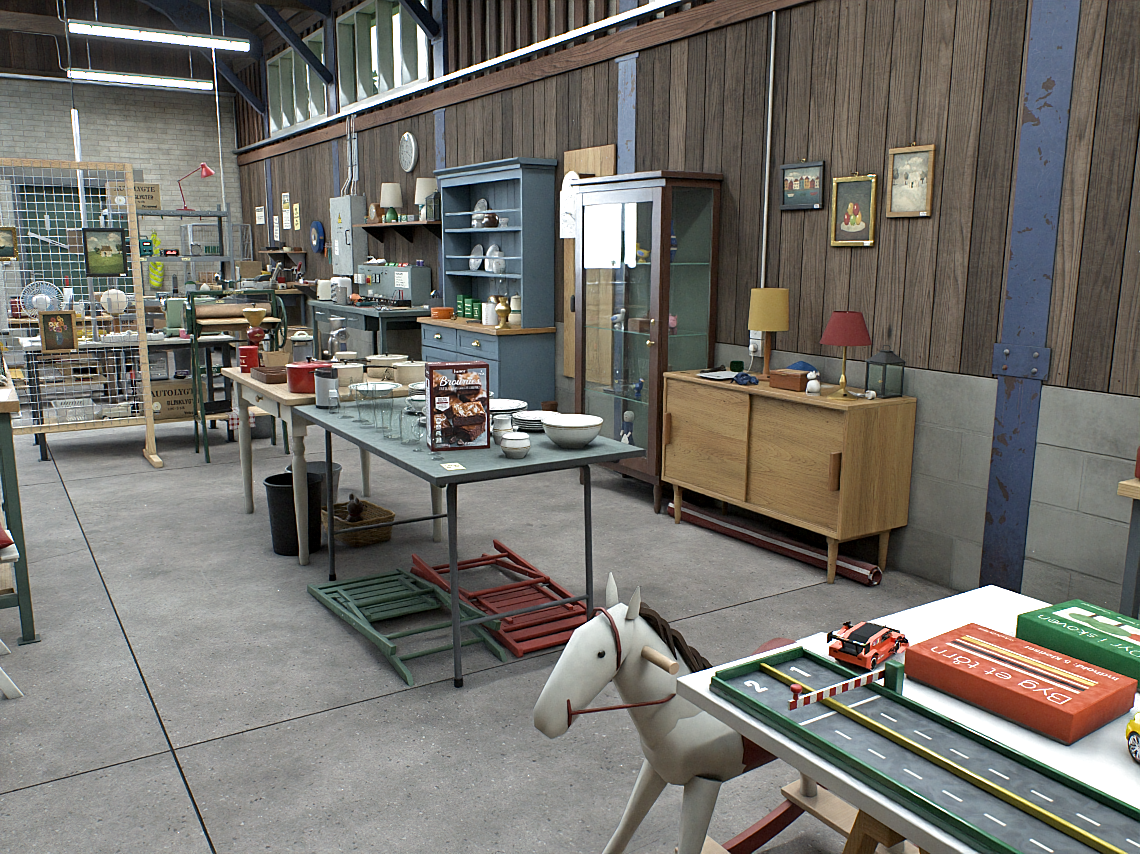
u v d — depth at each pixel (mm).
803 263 4466
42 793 2456
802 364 4342
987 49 3579
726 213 4880
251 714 2874
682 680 1464
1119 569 3345
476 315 7053
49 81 11829
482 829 2310
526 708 2917
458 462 2938
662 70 5200
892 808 1132
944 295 3835
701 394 4549
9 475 3268
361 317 7727
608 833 2296
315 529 4379
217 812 2376
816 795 2221
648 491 5518
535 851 2227
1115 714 1335
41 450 6236
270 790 2473
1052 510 3536
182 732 2766
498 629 3323
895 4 3896
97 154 12241
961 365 3802
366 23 8984
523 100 6489
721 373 4597
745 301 4826
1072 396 3427
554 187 6250
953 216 3764
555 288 6383
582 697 1617
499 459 2981
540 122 6331
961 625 1681
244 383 4545
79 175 5741
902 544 4140
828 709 1348
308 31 10209
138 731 2771
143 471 5964
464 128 7281
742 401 4308
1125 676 1370
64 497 5342
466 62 7150
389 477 5831
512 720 2843
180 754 2646
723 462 4462
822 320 4407
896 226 4000
